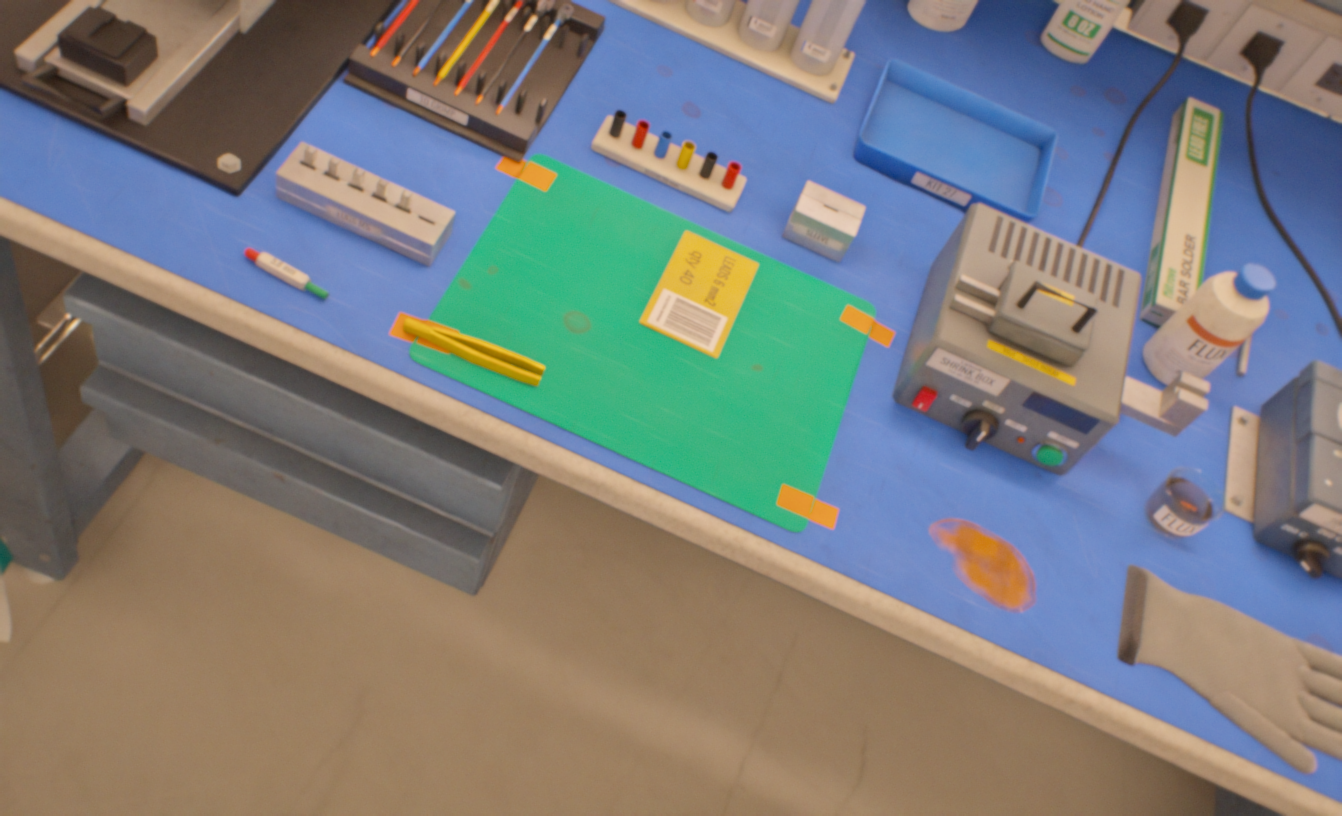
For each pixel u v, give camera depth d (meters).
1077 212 1.387
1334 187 1.523
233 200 1.107
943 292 1.141
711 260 1.207
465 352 1.067
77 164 1.086
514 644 1.893
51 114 1.108
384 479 1.252
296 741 1.739
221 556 1.855
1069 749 2.036
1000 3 1.567
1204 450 1.236
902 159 1.317
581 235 1.185
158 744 1.695
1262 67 1.502
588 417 1.073
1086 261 1.192
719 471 1.076
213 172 1.103
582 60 1.312
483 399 1.059
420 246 1.104
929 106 1.418
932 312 1.149
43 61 1.112
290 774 1.714
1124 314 1.165
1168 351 1.248
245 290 1.059
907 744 1.967
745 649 1.985
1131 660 1.074
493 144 1.215
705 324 1.161
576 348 1.110
